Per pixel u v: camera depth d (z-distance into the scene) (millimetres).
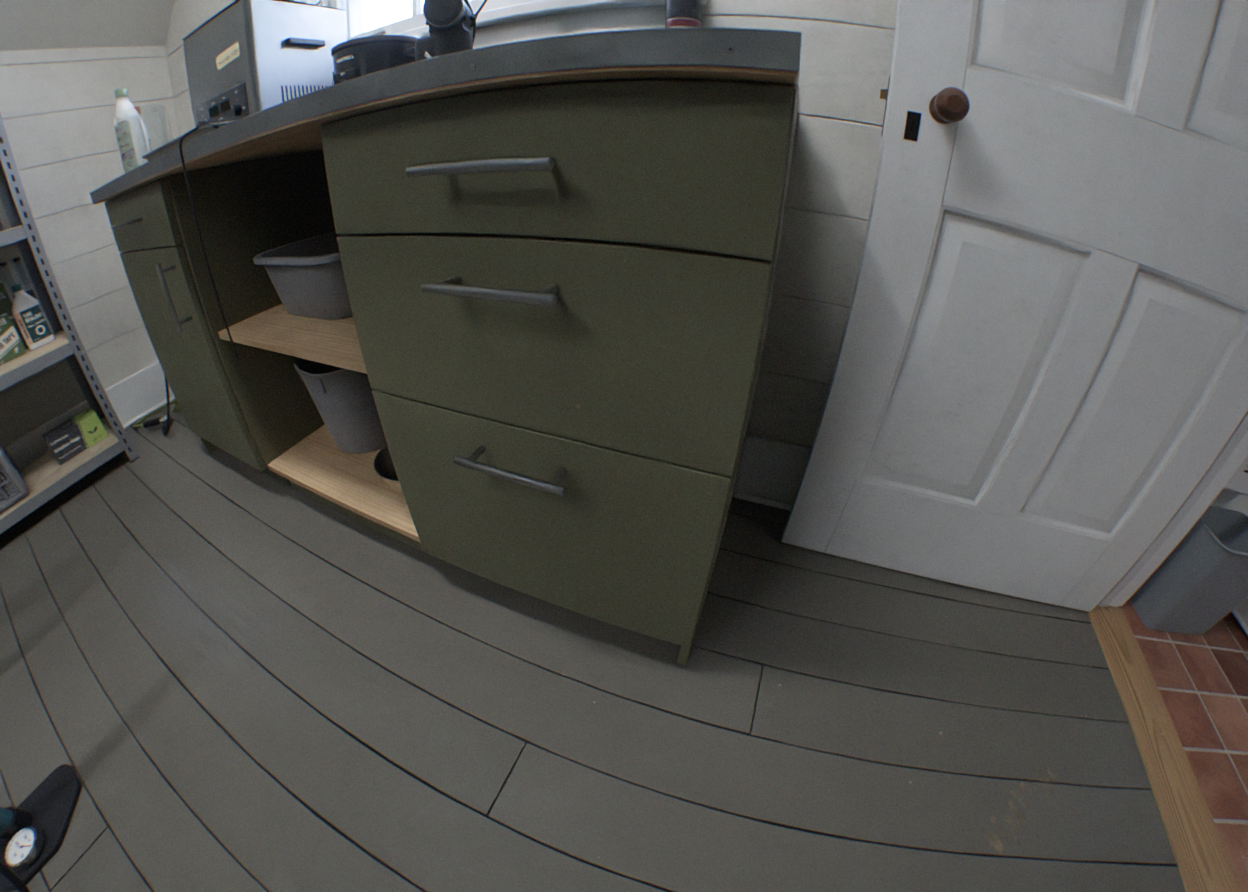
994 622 804
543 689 740
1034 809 464
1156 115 355
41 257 774
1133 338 517
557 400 540
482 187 431
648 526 595
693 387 467
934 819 496
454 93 382
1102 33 342
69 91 832
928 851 456
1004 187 523
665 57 289
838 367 787
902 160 574
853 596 907
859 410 809
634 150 365
